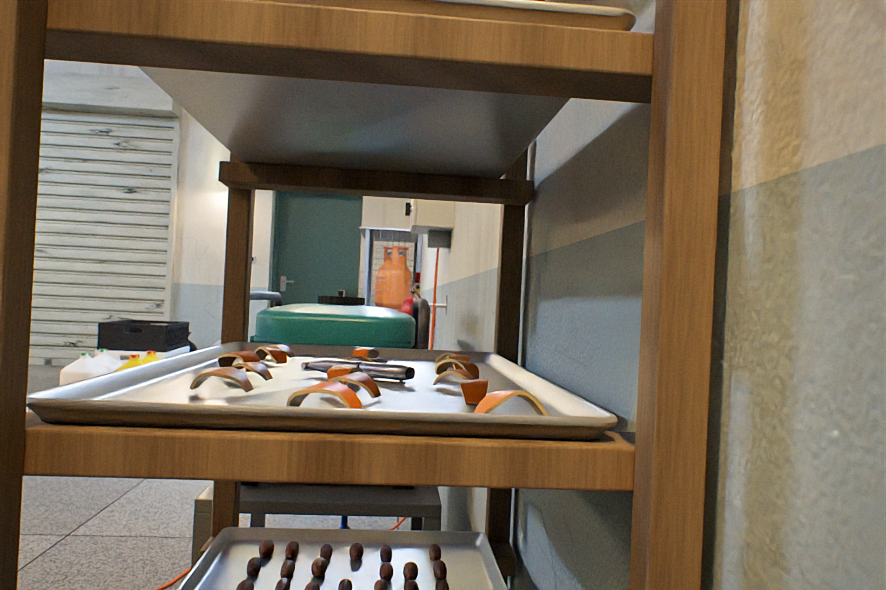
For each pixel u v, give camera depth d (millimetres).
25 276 413
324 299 1781
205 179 7452
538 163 1034
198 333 7441
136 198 7345
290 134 796
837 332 321
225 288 1030
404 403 594
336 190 1005
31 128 412
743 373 405
